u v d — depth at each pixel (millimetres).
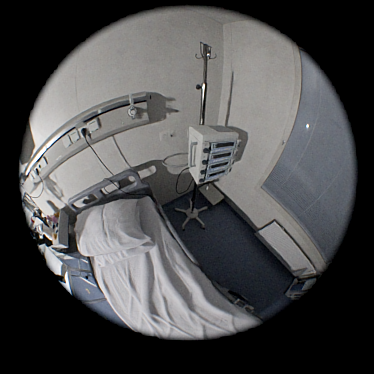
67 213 484
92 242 295
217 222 1440
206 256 1034
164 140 913
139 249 475
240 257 956
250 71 452
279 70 224
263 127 694
